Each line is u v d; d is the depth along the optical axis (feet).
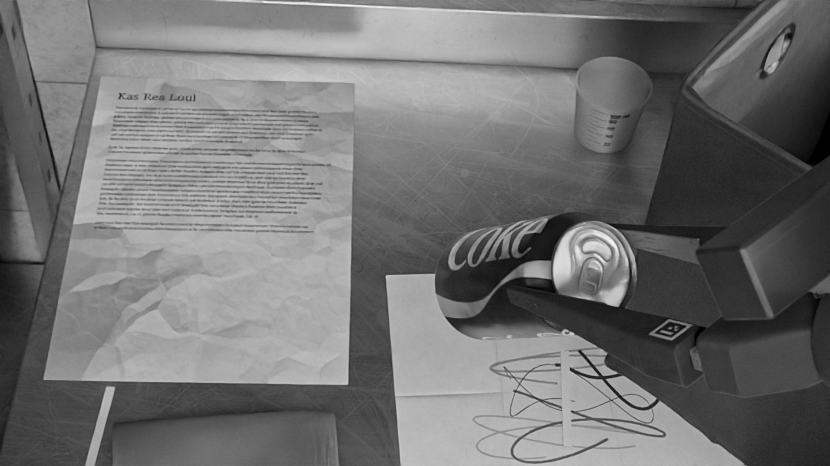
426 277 3.263
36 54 3.842
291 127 3.555
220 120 3.559
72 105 4.001
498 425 3.010
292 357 3.098
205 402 3.012
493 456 2.959
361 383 3.064
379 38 3.670
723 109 2.709
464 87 3.682
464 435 2.989
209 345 3.108
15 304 4.430
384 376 3.079
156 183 3.411
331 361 3.096
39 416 2.969
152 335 3.118
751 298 1.580
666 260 2.718
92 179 3.409
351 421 2.999
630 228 2.218
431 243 3.331
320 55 3.723
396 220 3.372
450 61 3.733
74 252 3.260
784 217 1.594
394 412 3.019
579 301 2.022
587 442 2.993
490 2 3.612
